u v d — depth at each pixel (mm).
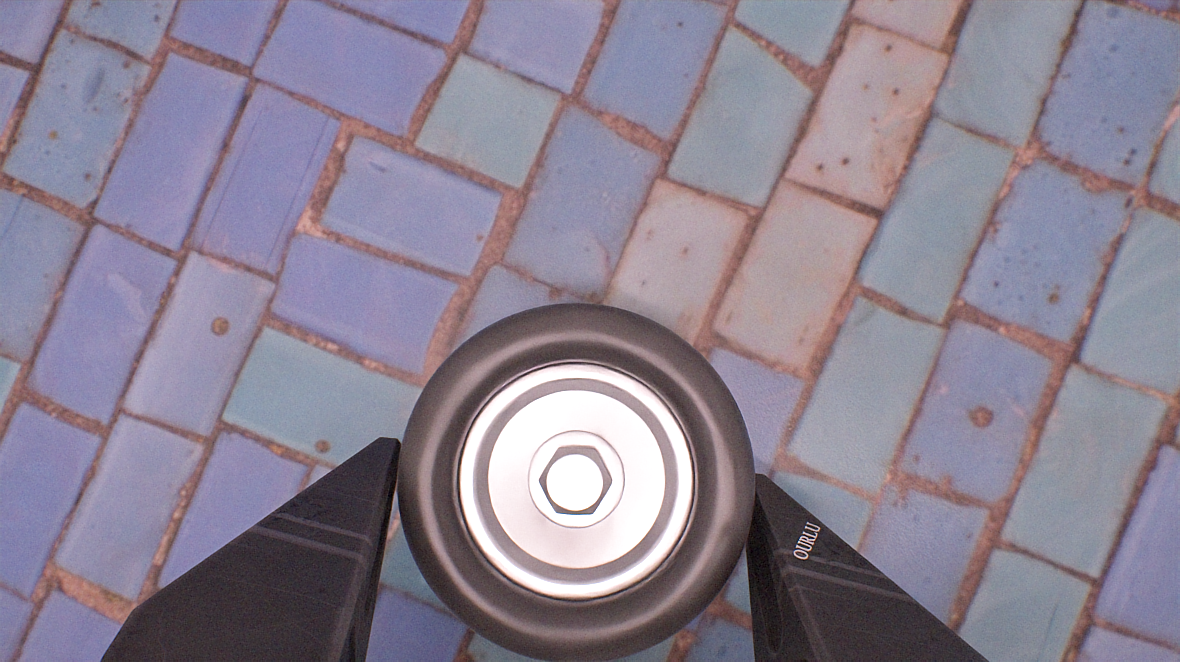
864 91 190
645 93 191
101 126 194
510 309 190
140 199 193
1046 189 189
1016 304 188
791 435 188
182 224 193
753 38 191
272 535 126
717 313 189
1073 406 187
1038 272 188
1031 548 186
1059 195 188
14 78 195
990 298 188
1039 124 189
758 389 189
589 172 191
